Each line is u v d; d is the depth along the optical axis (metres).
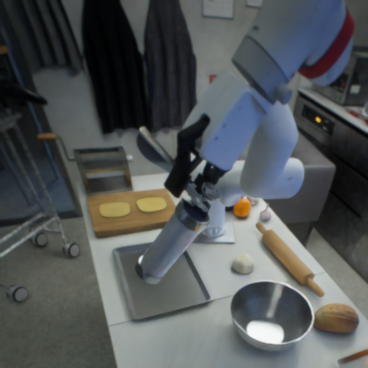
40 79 1.801
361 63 2.007
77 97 1.933
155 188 1.341
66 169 2.227
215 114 0.365
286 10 0.318
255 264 1.080
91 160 1.167
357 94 2.168
